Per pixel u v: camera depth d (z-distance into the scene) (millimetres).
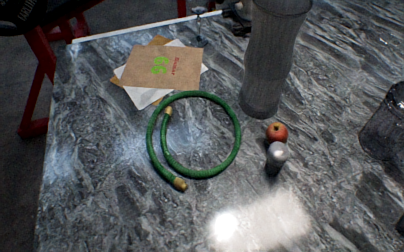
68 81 791
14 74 2136
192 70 827
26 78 2107
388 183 592
